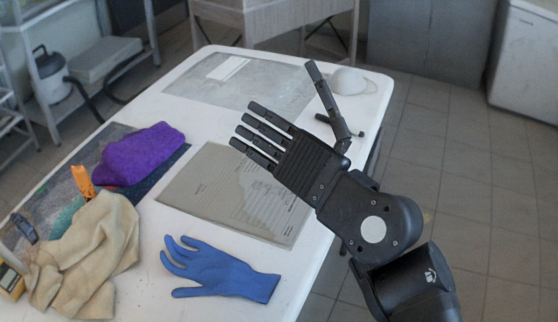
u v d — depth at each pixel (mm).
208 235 701
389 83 1132
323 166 497
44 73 2041
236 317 569
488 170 1901
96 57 2545
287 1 1909
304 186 507
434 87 2599
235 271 624
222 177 818
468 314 1258
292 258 659
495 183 1819
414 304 381
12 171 1965
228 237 698
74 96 2282
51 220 714
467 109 2377
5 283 546
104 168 801
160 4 3316
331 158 492
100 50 2659
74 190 787
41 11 1673
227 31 3442
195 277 623
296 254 666
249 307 583
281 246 678
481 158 1981
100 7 2771
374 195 412
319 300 1374
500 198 1732
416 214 440
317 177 500
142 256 660
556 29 1799
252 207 749
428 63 2606
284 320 565
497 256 1458
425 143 2095
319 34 3335
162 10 3372
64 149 2123
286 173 522
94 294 583
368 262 407
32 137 2027
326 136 928
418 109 2370
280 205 754
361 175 469
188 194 781
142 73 2846
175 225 720
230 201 761
